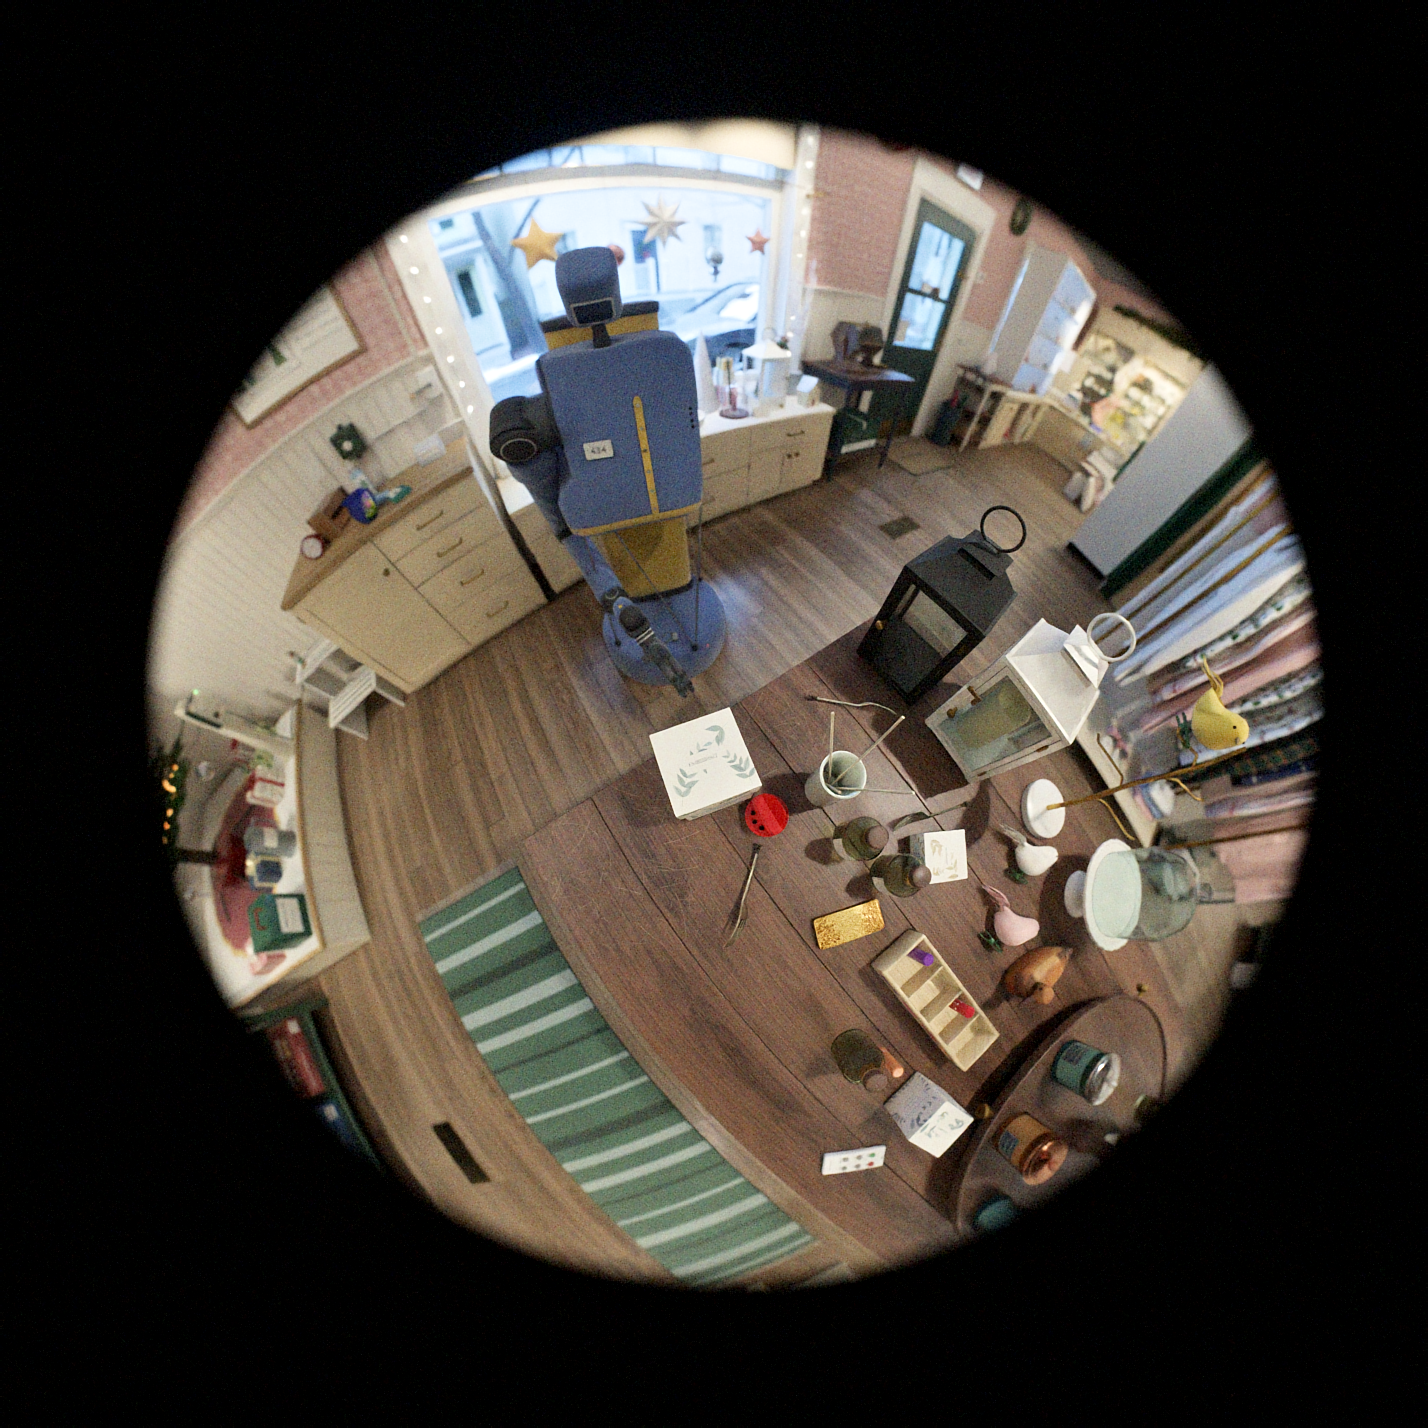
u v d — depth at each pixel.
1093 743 1.239
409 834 1.154
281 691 1.031
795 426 1.579
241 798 0.821
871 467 2.329
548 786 1.291
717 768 0.428
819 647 1.578
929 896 0.471
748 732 0.583
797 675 0.629
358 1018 0.732
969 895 0.468
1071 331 1.669
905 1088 0.322
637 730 1.400
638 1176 0.614
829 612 1.665
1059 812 0.499
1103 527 1.724
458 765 1.304
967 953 0.426
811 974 0.427
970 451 2.754
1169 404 1.503
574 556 1.046
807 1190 0.246
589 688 1.472
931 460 2.498
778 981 0.423
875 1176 0.250
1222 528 0.507
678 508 0.830
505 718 1.405
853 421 1.870
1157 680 0.856
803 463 1.874
